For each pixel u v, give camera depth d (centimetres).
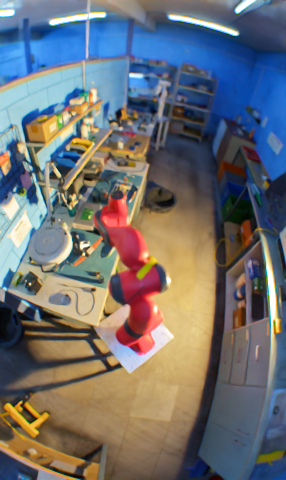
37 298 109.9
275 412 73.4
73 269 123.8
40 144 92.3
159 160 342.0
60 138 131.5
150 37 258.3
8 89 61.1
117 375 149.8
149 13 160.6
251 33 122.0
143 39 265.5
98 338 168.6
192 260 226.3
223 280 213.8
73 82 113.0
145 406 133.5
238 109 352.6
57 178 120.6
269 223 155.0
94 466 80.5
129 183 162.9
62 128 104.5
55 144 128.0
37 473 39.5
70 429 111.7
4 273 105.8
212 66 284.8
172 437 113.4
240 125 315.2
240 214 244.2
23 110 79.8
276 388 73.8
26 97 76.8
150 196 276.8
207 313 190.2
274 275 121.8
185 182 310.6
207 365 158.0
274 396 70.6
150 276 61.2
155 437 113.6
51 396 129.1
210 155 381.6
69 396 132.2
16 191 96.9
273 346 91.1
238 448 61.4
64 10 123.2
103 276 123.2
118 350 106.0
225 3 62.9
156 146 350.4
